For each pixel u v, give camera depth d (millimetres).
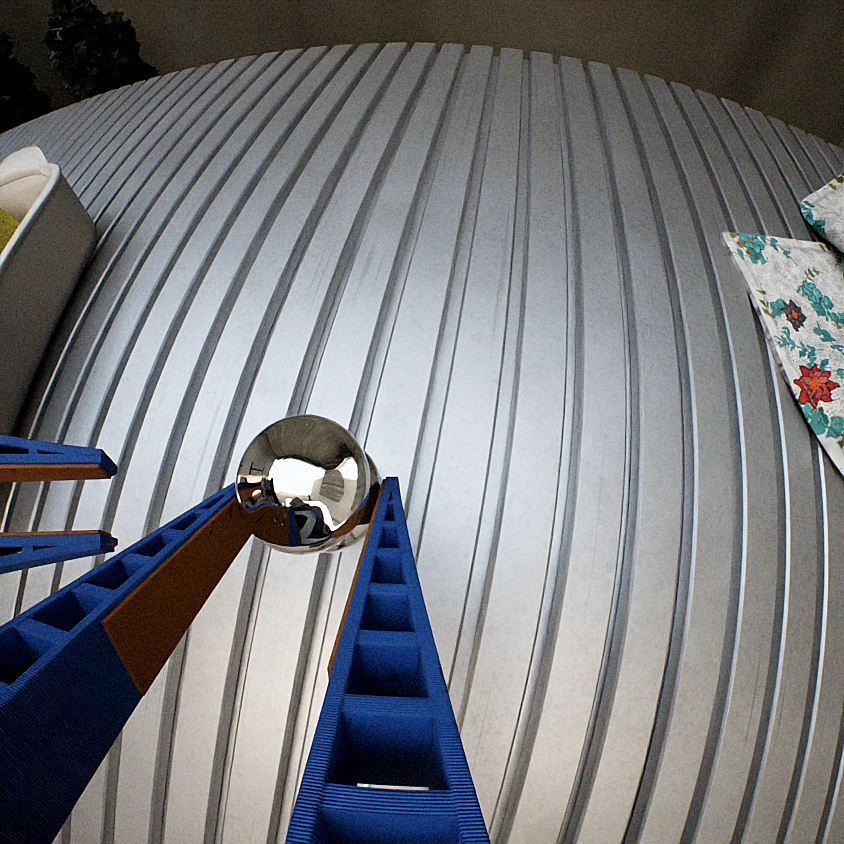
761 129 272
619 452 174
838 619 133
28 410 204
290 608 160
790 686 127
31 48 616
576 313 211
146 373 204
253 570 171
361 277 214
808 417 167
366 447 182
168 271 236
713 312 197
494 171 241
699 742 125
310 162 256
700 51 512
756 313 201
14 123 667
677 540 158
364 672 52
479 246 217
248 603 168
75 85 543
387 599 62
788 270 202
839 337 176
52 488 184
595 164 243
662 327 195
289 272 227
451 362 195
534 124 262
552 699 140
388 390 191
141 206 261
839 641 129
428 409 199
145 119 331
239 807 127
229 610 160
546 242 217
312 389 193
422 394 189
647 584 153
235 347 205
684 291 202
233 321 211
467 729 139
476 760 133
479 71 299
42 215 180
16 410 194
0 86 560
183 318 224
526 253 216
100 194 278
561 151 249
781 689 127
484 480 174
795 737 117
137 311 221
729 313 196
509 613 155
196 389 206
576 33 575
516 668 146
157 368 209
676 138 258
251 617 170
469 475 175
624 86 291
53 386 213
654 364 188
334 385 193
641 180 237
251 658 152
